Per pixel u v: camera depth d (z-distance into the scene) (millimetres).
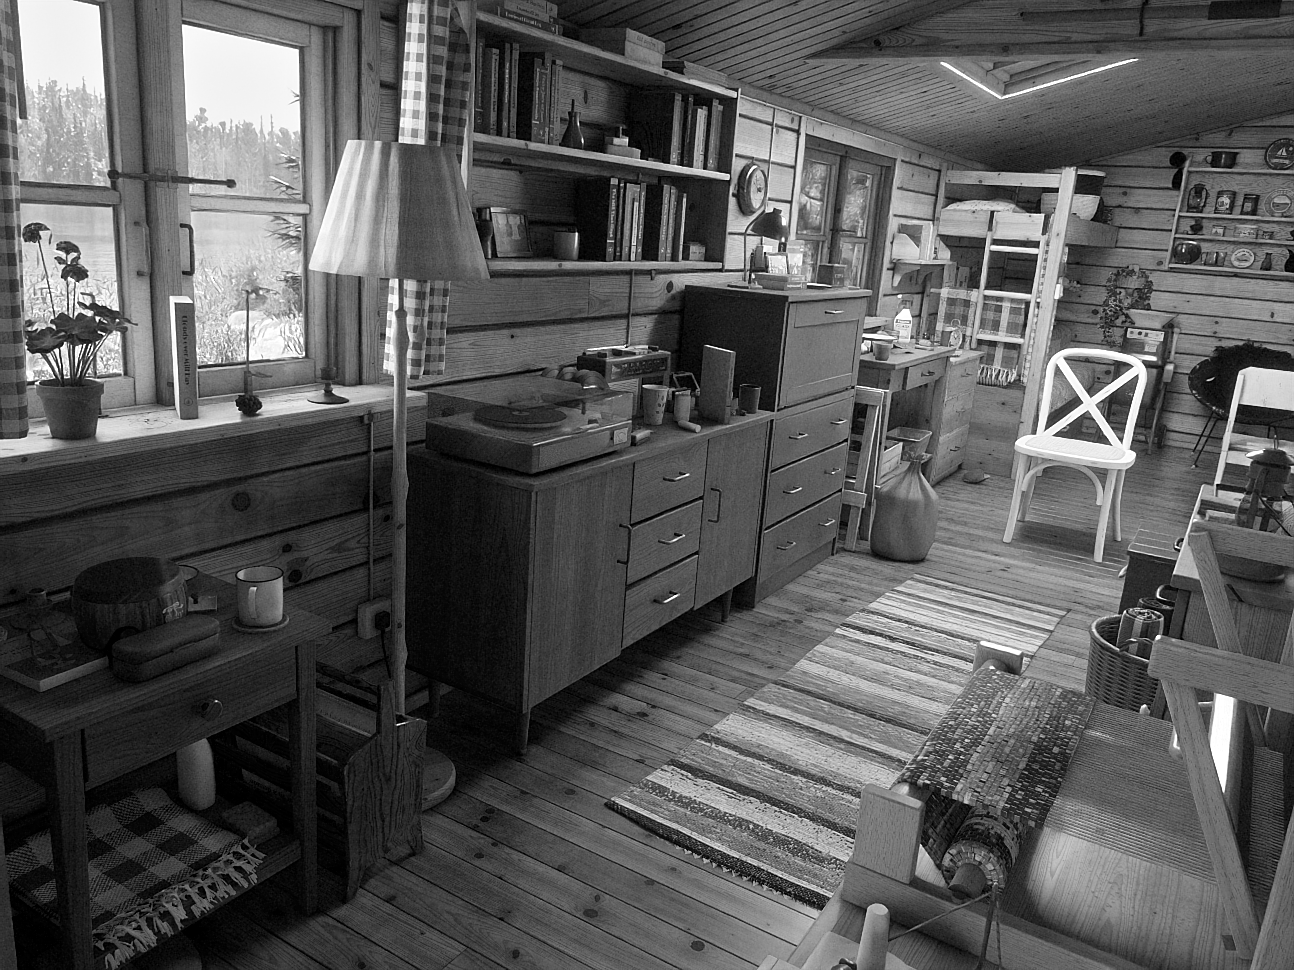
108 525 1865
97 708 1425
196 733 1598
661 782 2430
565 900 1996
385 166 1892
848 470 4597
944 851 1033
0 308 1379
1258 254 6739
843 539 4478
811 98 3986
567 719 2710
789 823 2300
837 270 3884
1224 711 1016
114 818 1833
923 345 4927
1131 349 6915
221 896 1709
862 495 4254
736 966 1851
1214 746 946
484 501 2334
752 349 3409
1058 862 1094
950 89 4255
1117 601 3934
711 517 3074
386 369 2170
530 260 2518
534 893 2010
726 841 2216
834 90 3924
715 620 3460
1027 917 1000
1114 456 4366
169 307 1908
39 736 1372
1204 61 4591
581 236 2792
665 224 2994
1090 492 5679
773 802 2379
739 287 3468
